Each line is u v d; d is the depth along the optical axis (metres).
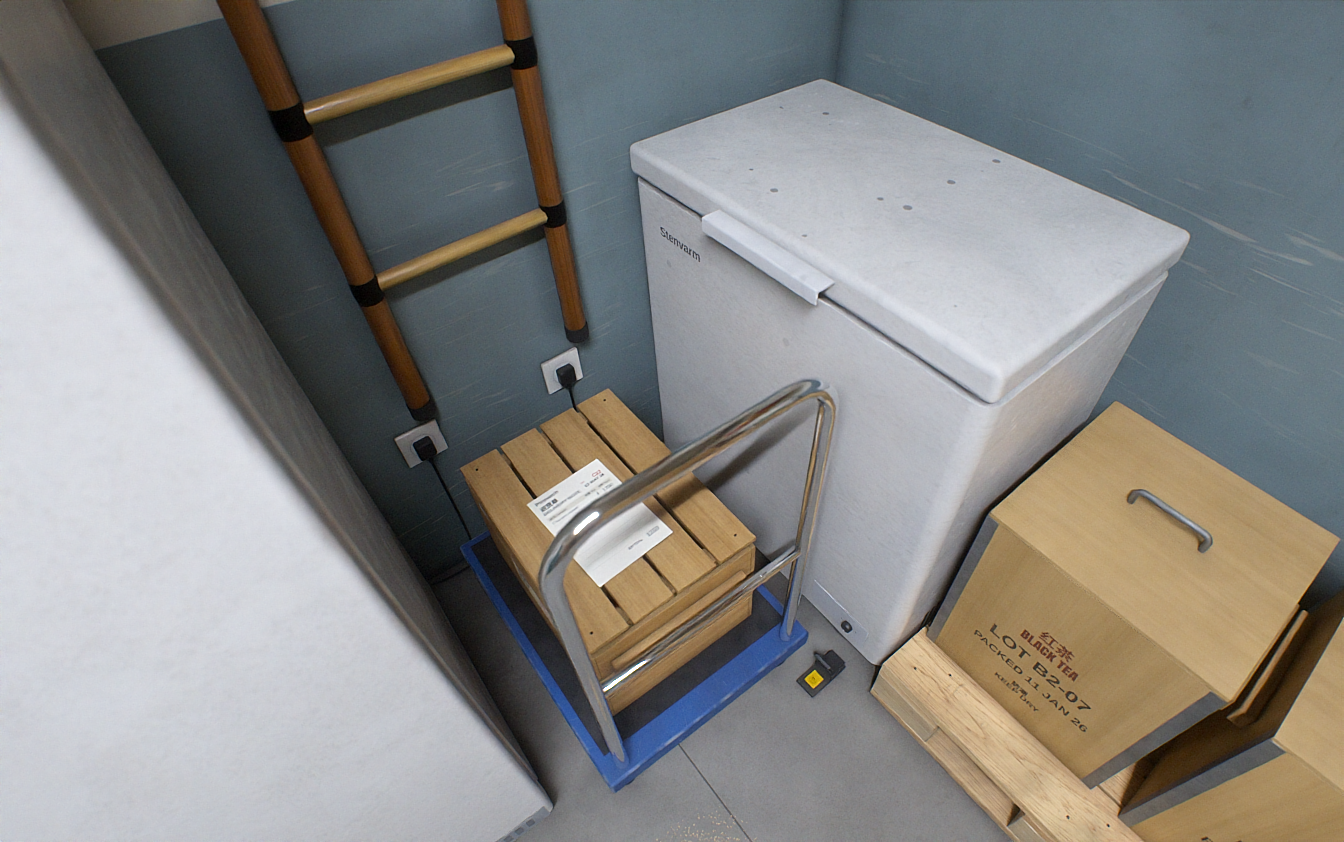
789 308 0.978
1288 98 0.810
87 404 0.341
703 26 1.130
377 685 0.641
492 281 1.176
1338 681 0.757
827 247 0.881
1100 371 0.999
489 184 1.064
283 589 0.499
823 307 0.913
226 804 0.601
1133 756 0.931
